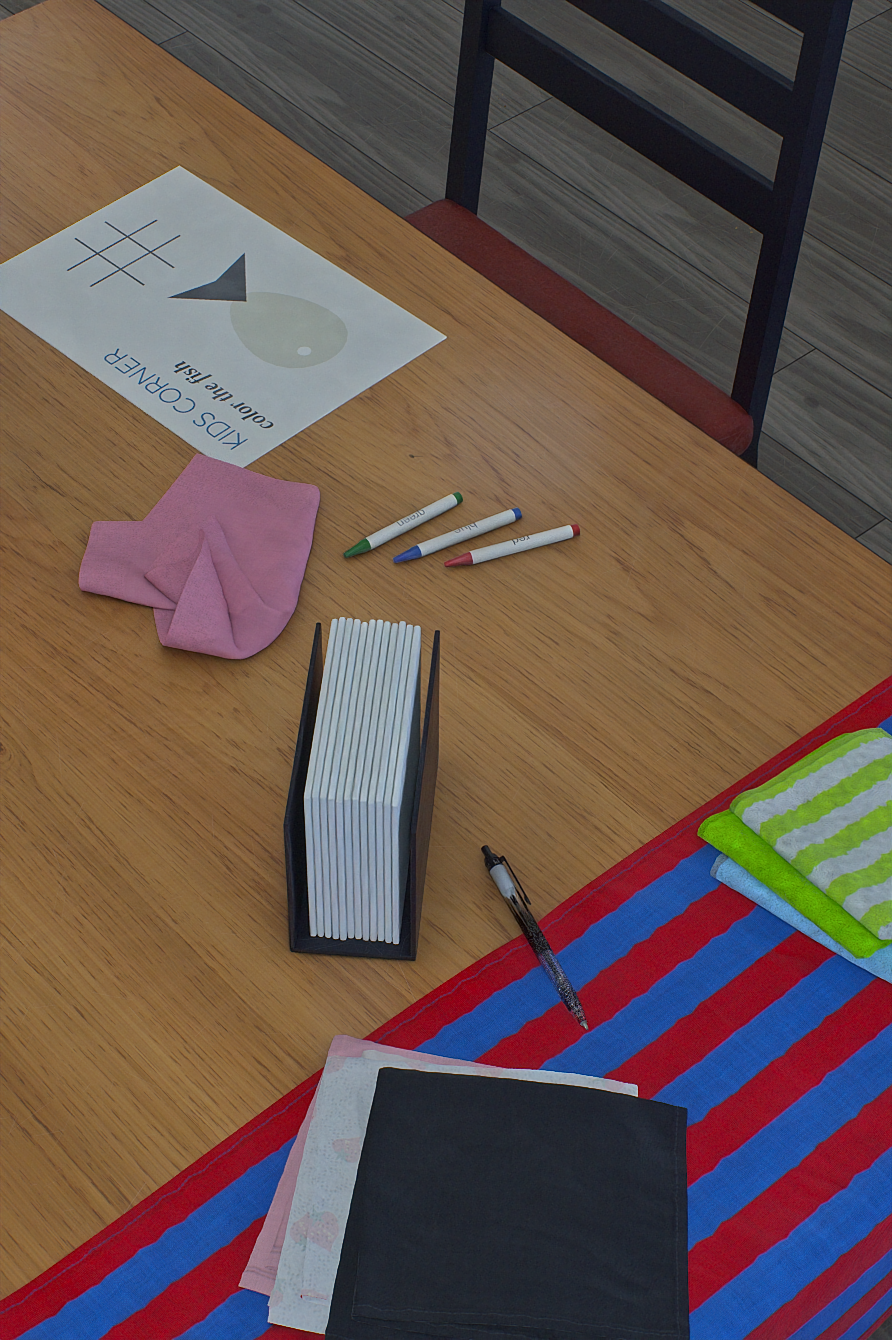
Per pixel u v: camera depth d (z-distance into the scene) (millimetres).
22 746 1557
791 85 2027
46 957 1450
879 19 3454
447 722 1573
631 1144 1357
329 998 1433
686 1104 1386
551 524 1693
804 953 1456
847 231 3139
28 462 1729
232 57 3379
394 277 1867
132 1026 1419
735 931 1466
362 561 1668
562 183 3199
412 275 1868
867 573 1664
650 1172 1351
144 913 1472
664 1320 1295
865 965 1442
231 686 1592
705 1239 1330
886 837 1480
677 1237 1328
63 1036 1414
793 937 1463
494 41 2273
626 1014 1426
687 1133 1374
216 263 1874
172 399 1772
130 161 1959
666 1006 1430
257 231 1900
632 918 1471
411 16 3448
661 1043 1413
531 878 1492
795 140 2032
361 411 1767
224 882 1487
